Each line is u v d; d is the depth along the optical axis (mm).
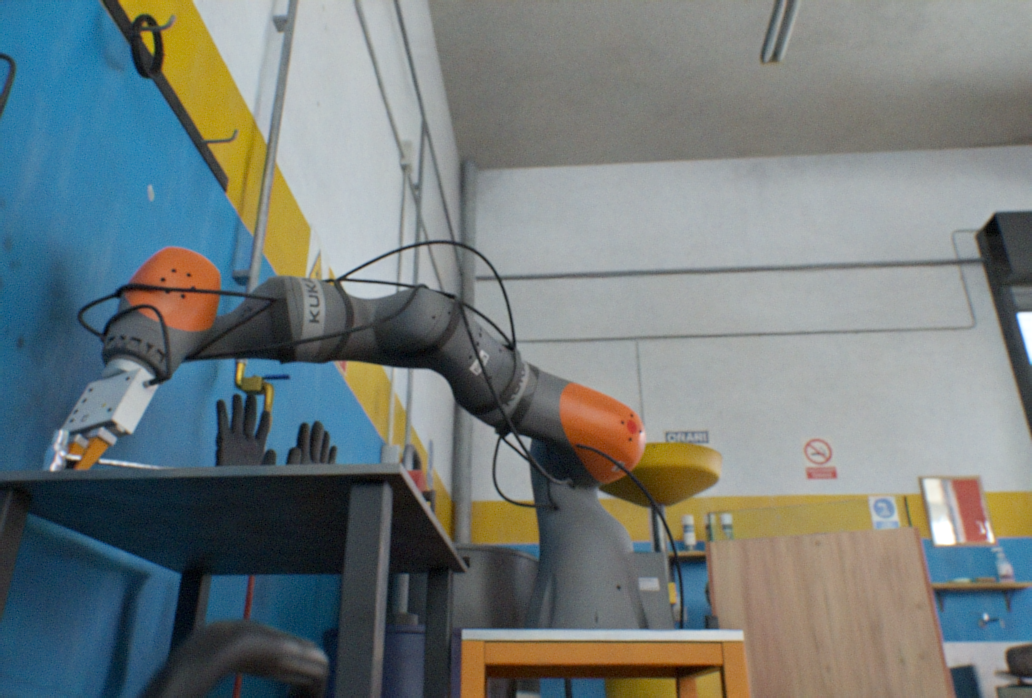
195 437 1636
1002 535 4974
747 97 5660
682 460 2503
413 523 1098
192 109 1669
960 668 4419
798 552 2896
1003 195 5951
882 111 5782
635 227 6079
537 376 1517
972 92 5608
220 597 1730
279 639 378
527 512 5257
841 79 5501
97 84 1322
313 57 2531
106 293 1330
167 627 1497
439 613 1361
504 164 6337
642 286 5870
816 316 5669
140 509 1033
